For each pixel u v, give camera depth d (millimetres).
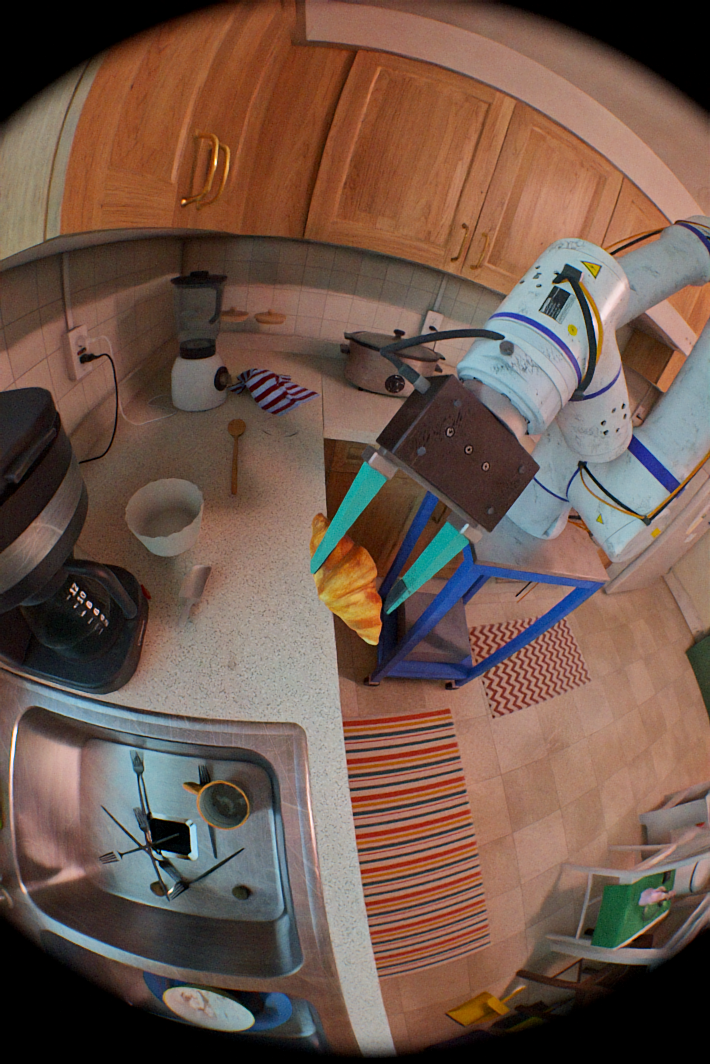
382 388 1049
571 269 165
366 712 1188
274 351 1225
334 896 204
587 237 658
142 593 394
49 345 377
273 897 268
